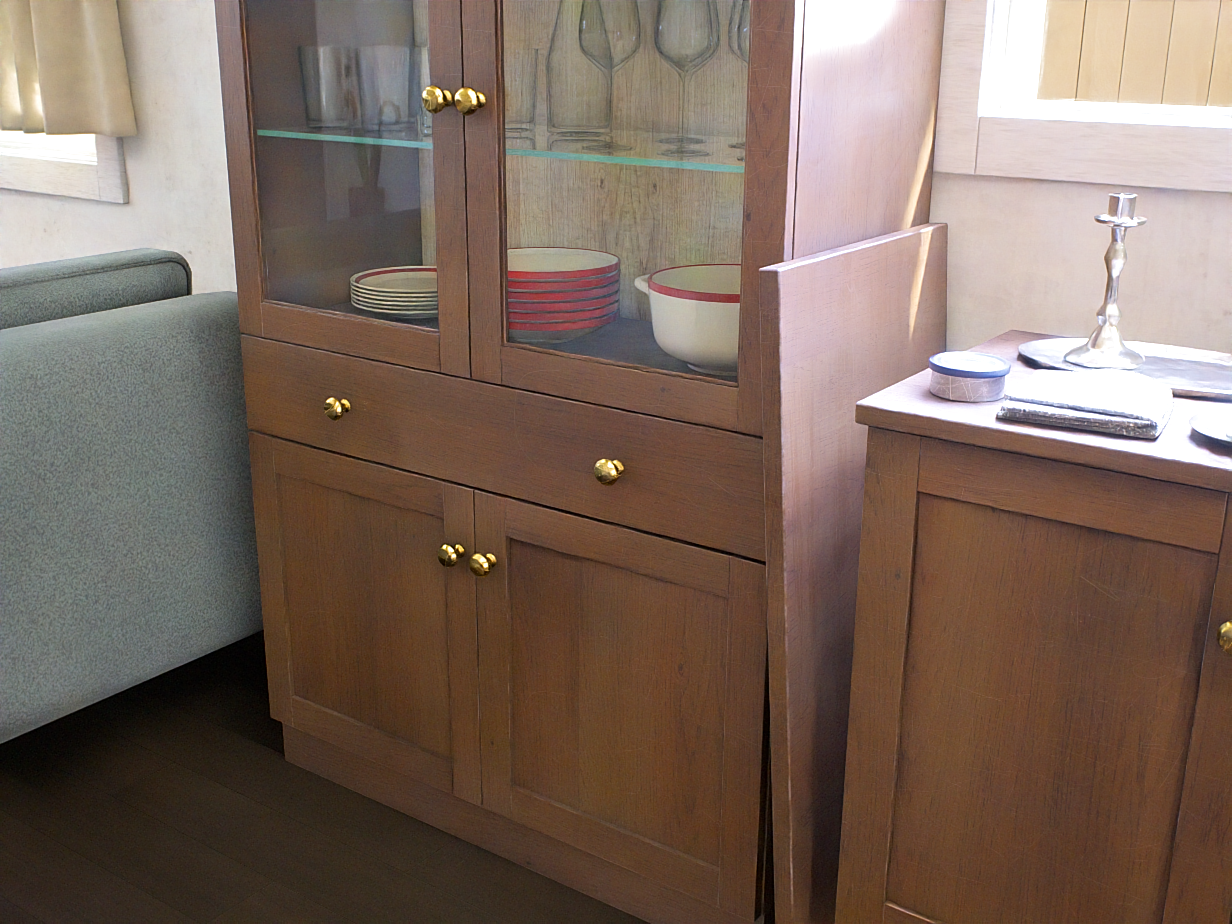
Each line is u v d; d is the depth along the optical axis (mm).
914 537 1442
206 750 2351
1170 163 1617
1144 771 1362
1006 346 1676
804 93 1466
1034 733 1422
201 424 2247
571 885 1983
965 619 1436
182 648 2304
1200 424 1324
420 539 1965
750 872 1747
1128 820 1385
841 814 1719
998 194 1762
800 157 1485
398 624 2039
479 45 1672
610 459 1713
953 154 1767
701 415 1616
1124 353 1569
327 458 2027
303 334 1990
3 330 2038
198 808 2178
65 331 2046
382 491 1975
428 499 1923
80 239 2952
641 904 1910
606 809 1881
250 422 2111
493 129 1691
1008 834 1469
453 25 1688
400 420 1916
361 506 2021
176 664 2313
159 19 2626
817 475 1558
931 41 1703
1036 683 1406
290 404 2046
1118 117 1654
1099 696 1370
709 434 1616
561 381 1728
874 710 1520
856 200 1616
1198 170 1601
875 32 1575
